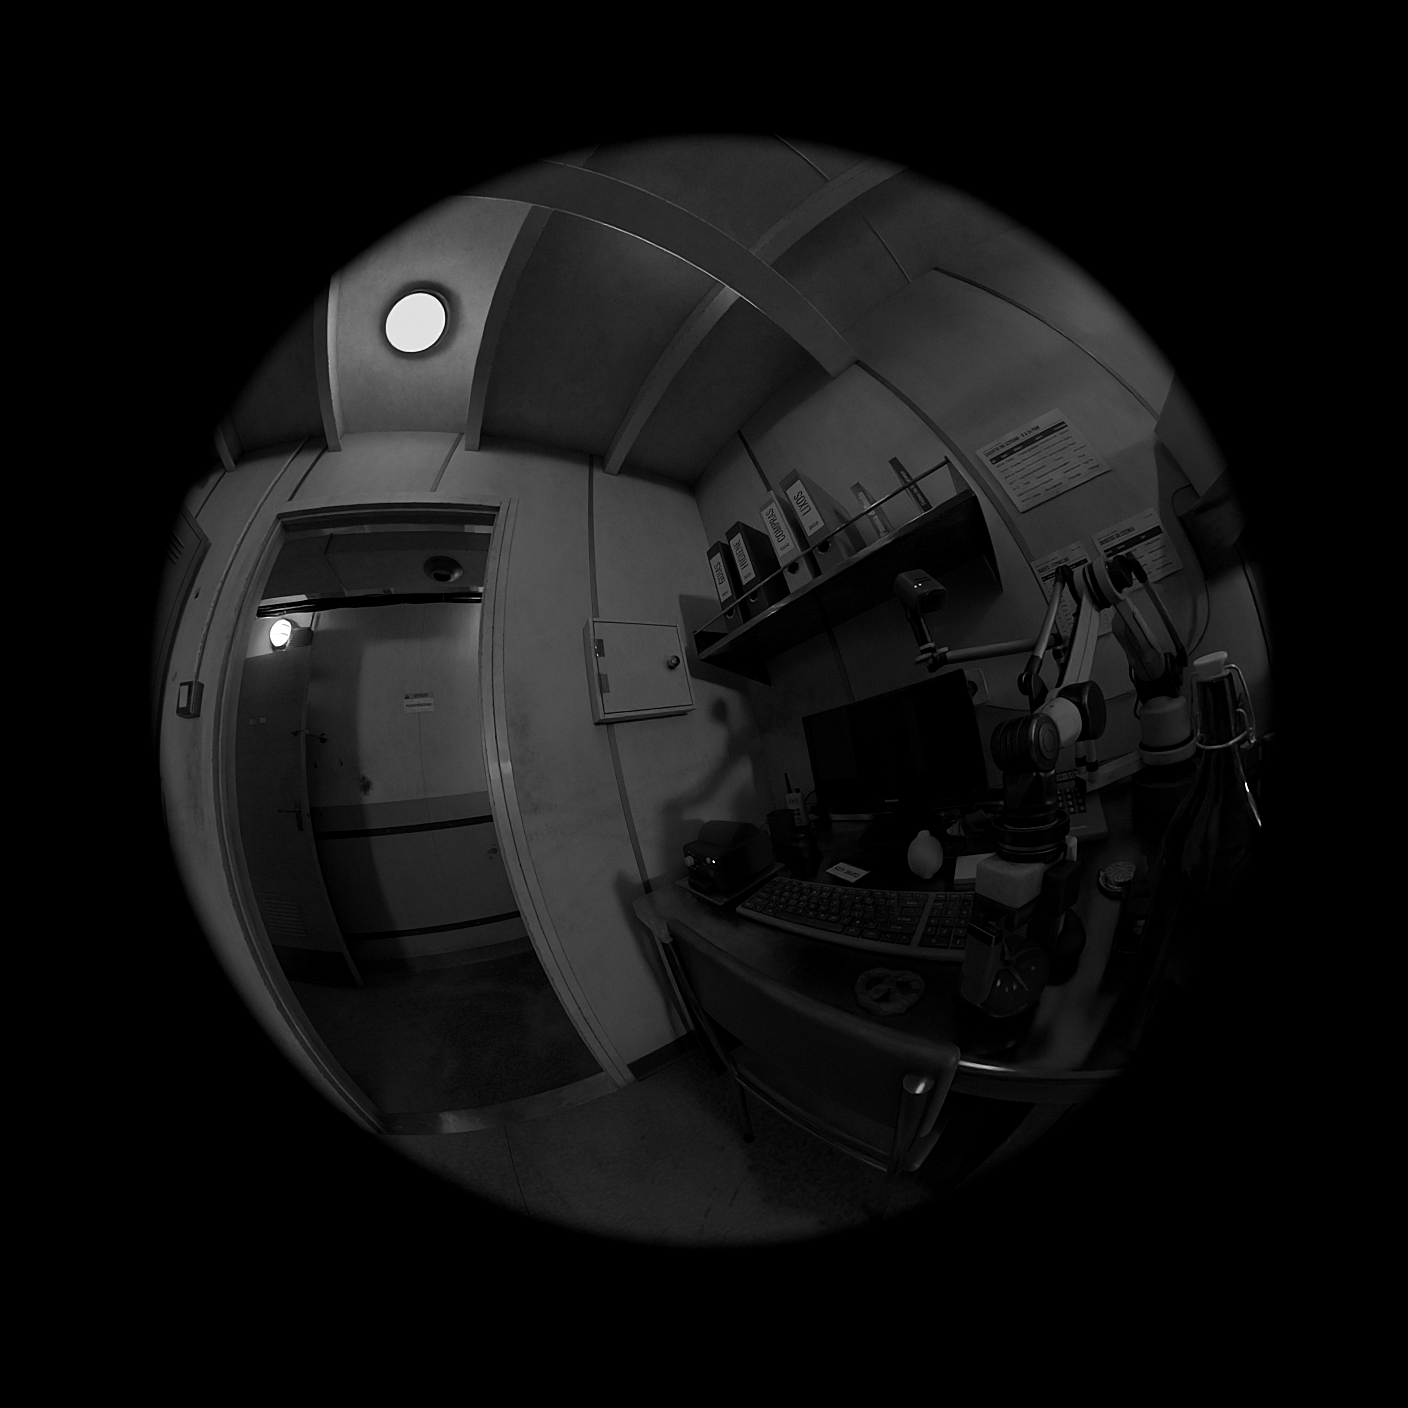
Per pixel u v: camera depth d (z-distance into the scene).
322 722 0.764
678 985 0.500
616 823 0.711
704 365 0.705
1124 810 0.168
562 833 0.620
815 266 0.282
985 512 0.446
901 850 0.493
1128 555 0.118
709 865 0.561
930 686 0.509
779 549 0.633
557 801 0.639
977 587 0.504
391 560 0.749
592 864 0.636
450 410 0.523
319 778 0.684
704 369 0.723
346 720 0.882
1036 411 0.239
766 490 0.983
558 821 0.625
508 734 0.613
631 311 0.436
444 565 0.921
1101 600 0.165
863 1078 0.084
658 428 0.972
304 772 0.570
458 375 0.415
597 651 0.733
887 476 0.624
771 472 0.951
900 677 0.689
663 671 0.848
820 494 0.595
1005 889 0.119
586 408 0.781
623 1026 0.480
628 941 0.607
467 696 1.419
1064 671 0.184
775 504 0.626
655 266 0.285
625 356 0.607
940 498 0.527
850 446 0.687
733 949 0.342
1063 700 0.147
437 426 0.551
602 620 0.772
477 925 1.028
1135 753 0.173
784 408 0.842
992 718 0.501
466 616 1.506
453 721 1.331
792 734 0.991
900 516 0.625
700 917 0.455
